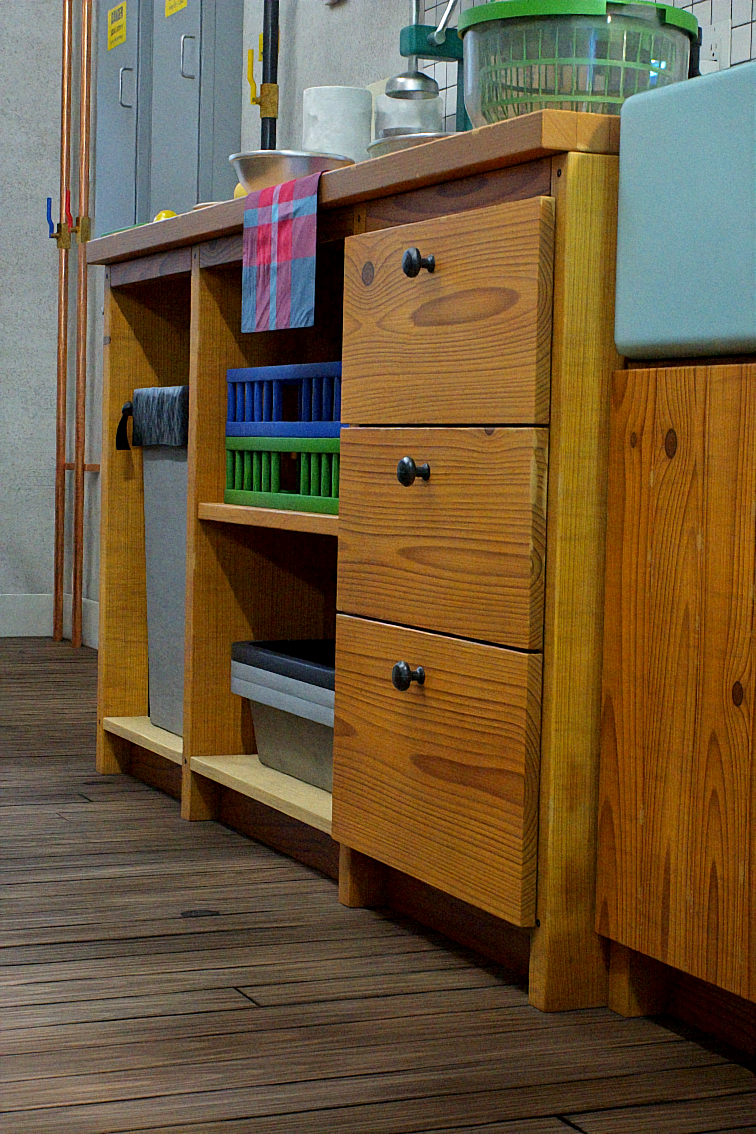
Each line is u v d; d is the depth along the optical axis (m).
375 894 2.645
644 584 2.076
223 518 3.077
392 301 2.462
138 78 5.180
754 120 1.883
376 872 2.644
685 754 2.007
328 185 2.615
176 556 3.387
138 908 2.604
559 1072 1.958
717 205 1.938
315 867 2.869
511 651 2.185
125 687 3.645
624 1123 1.814
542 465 2.146
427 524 2.373
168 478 3.411
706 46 2.996
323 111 3.645
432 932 2.513
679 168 1.998
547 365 2.141
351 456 2.574
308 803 2.807
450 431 2.318
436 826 2.351
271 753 3.084
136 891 2.702
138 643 3.650
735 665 1.929
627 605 2.106
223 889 2.727
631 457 2.099
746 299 1.895
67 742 4.019
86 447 5.951
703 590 1.978
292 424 2.893
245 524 2.994
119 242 3.437
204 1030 2.070
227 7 4.750
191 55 4.792
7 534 6.110
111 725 3.583
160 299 3.629
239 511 3.014
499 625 2.209
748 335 1.894
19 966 2.304
